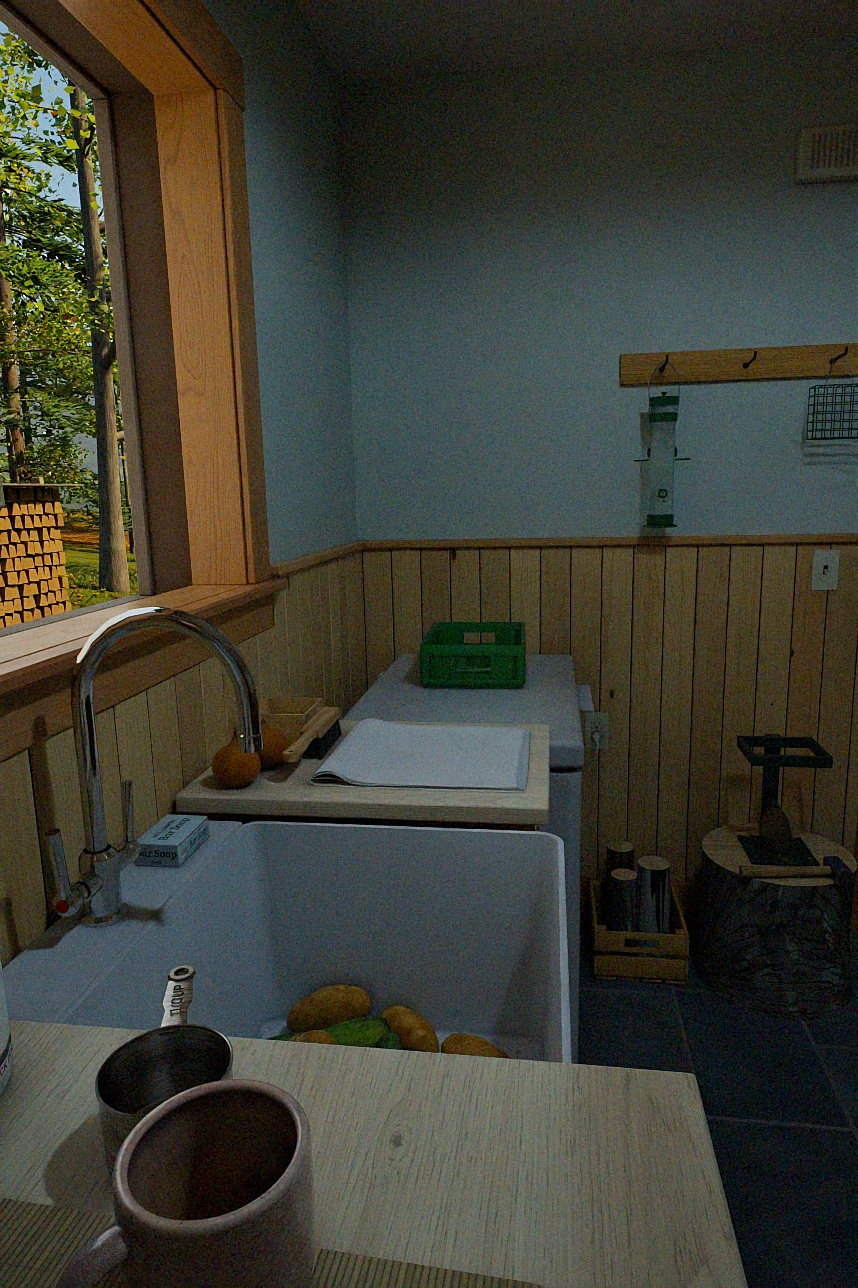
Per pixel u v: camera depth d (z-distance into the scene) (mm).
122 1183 370
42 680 869
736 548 2285
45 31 1250
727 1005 2119
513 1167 477
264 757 1296
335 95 2182
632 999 2152
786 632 2308
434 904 1161
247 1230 353
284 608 1748
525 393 2298
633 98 2122
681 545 2305
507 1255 423
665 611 2346
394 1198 458
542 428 2310
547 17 1926
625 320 2225
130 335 1516
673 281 2190
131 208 1477
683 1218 442
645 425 2268
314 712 1502
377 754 1366
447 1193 460
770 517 2267
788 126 2084
